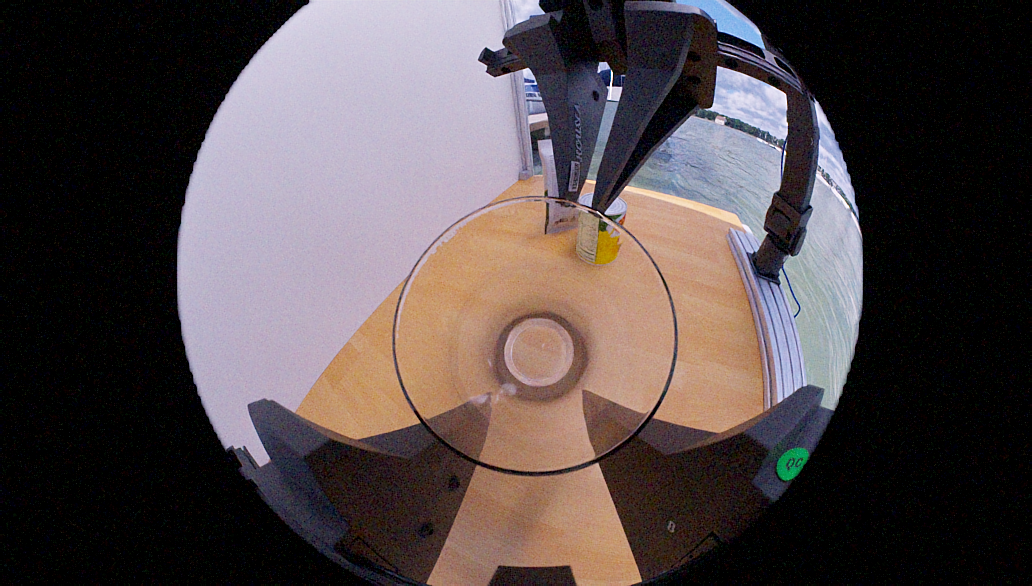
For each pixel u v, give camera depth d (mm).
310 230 201
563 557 78
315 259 216
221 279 85
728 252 326
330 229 229
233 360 93
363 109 206
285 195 154
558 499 128
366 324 308
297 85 101
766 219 196
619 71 65
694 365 198
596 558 70
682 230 394
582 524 104
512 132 567
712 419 145
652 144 69
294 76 88
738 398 148
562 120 68
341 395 214
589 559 70
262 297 146
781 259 189
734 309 236
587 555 75
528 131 591
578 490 132
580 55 61
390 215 319
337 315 262
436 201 405
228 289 96
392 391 223
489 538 100
